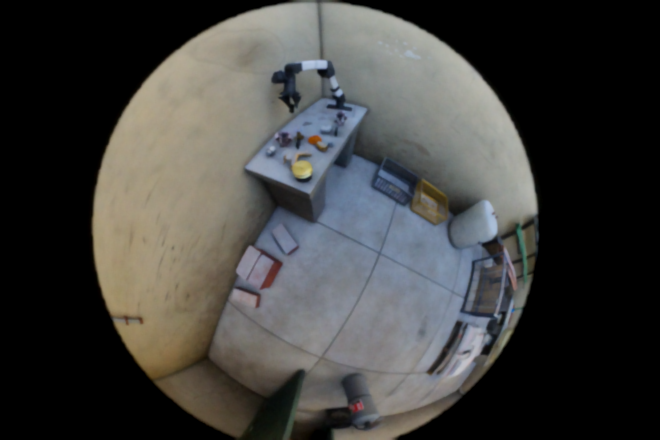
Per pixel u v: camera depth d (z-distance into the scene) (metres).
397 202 1.246
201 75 0.138
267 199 1.078
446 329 0.780
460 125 0.403
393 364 0.762
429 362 0.660
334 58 0.482
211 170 0.492
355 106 0.847
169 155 0.253
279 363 0.848
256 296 0.987
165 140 0.202
